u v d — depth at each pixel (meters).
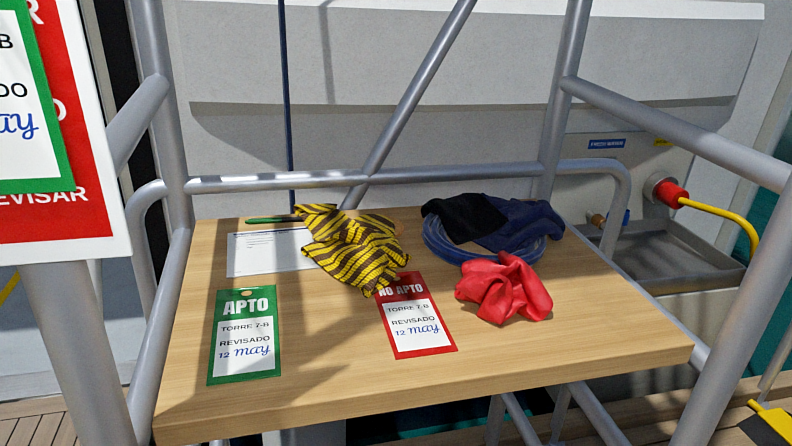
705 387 0.740
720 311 1.799
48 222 0.370
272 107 1.439
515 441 1.625
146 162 1.457
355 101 1.451
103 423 0.481
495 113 1.663
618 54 1.578
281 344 0.692
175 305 0.805
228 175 0.993
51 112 0.332
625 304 0.816
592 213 1.904
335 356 0.677
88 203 0.370
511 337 0.730
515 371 0.672
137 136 0.637
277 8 1.305
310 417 0.617
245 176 0.996
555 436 1.654
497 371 0.668
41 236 0.373
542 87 1.558
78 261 0.415
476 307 0.788
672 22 1.584
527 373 0.679
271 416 0.600
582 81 1.004
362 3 1.346
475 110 1.627
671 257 1.883
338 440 1.697
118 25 1.282
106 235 0.385
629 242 1.968
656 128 0.803
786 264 0.623
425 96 1.483
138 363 0.680
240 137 1.496
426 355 0.686
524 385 0.689
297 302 0.775
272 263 0.861
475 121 1.659
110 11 1.264
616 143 1.811
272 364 0.654
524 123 1.707
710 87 1.770
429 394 0.650
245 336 0.698
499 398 1.490
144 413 0.609
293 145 1.547
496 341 0.721
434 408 2.269
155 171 1.477
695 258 1.886
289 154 1.341
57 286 0.405
